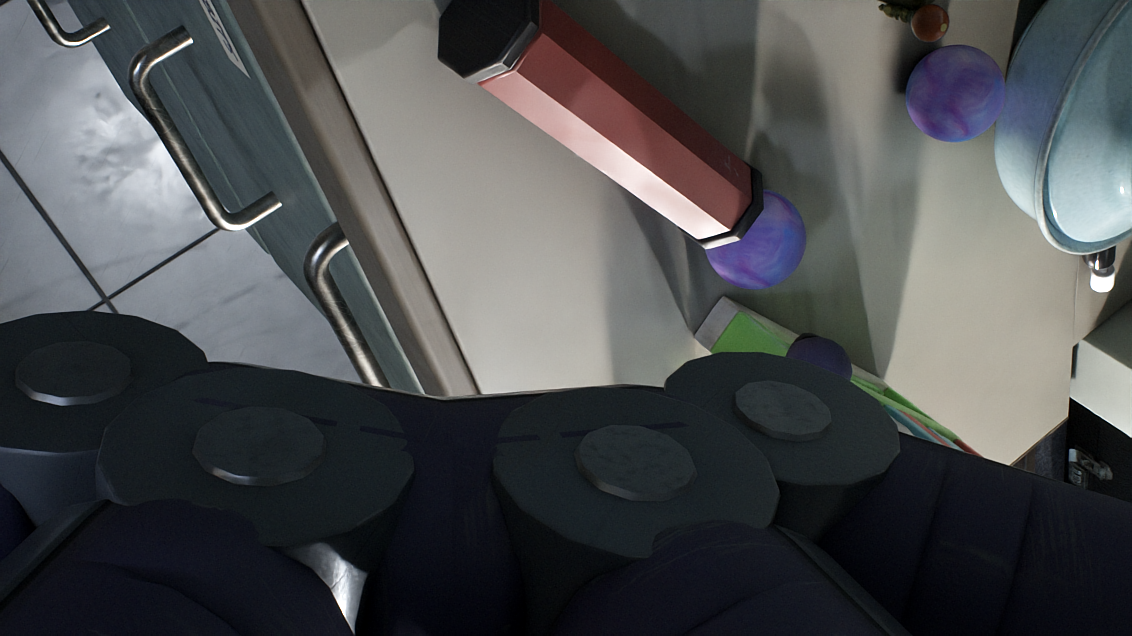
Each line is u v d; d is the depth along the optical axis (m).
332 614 0.082
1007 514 0.098
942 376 0.645
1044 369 0.708
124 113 1.194
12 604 0.073
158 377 0.096
